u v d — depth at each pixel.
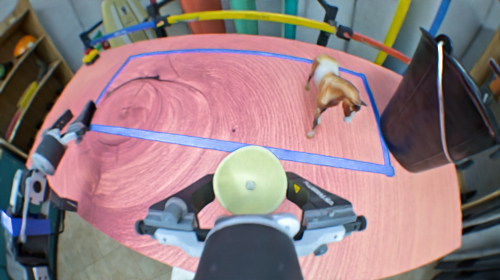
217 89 0.391
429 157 0.202
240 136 0.333
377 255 0.218
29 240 0.069
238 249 0.063
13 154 0.467
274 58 0.448
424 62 0.149
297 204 0.159
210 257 0.064
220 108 0.364
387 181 0.283
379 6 0.460
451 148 0.142
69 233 0.862
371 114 0.361
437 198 0.247
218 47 0.480
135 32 0.948
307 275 0.219
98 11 0.868
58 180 0.285
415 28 0.415
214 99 0.376
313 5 0.886
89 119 0.223
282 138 0.330
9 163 0.347
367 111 0.365
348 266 0.218
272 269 0.053
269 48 0.474
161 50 0.498
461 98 0.091
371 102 0.380
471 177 0.516
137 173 0.300
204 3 0.686
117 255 0.854
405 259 0.200
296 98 0.376
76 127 0.177
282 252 0.065
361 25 0.716
